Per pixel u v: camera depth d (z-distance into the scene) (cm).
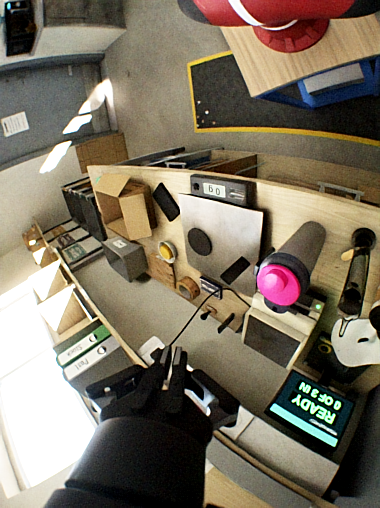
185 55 122.9
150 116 185.2
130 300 116.1
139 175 86.1
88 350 61.5
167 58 134.4
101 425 9.0
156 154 157.7
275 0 11.3
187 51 119.7
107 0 106.9
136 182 90.5
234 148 141.9
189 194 67.1
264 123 115.5
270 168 113.7
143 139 210.5
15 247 195.1
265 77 42.8
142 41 138.2
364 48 22.1
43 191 201.1
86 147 215.3
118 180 80.5
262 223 49.1
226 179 52.6
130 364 68.6
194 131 159.2
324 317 50.8
